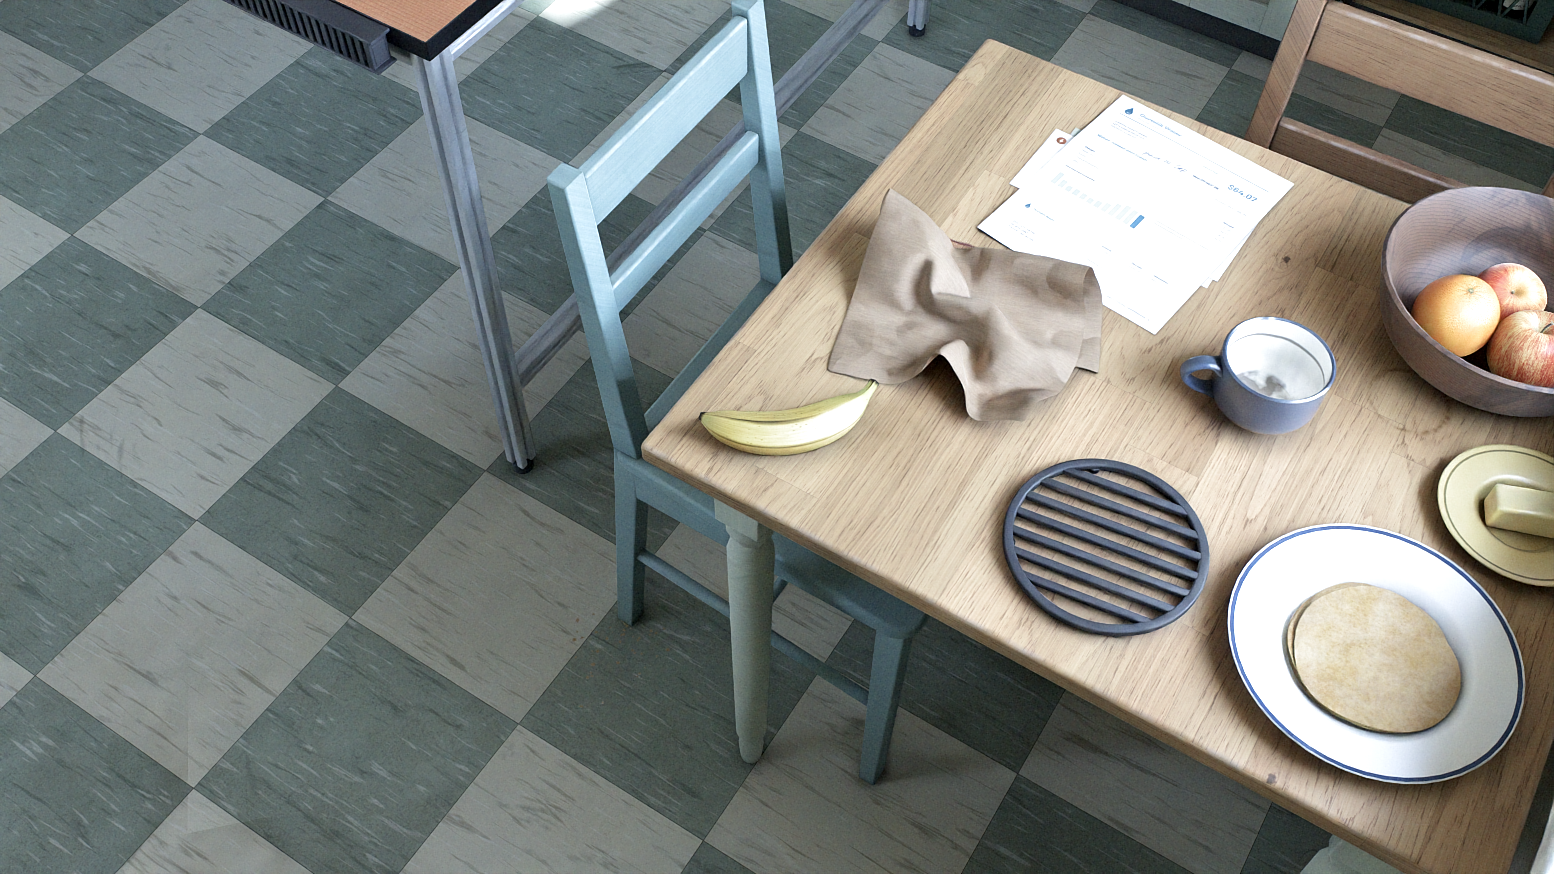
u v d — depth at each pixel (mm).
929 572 1251
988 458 1323
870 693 1726
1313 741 1140
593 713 1980
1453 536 1259
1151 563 1247
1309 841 1889
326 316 2392
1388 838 1116
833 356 1387
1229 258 1473
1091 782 1932
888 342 1395
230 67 2754
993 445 1332
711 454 1321
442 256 2475
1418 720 1159
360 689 1996
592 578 2105
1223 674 1197
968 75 1636
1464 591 1224
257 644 2035
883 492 1299
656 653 2035
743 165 1655
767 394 1363
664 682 2009
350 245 2487
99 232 2497
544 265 2466
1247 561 1262
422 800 1903
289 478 2201
